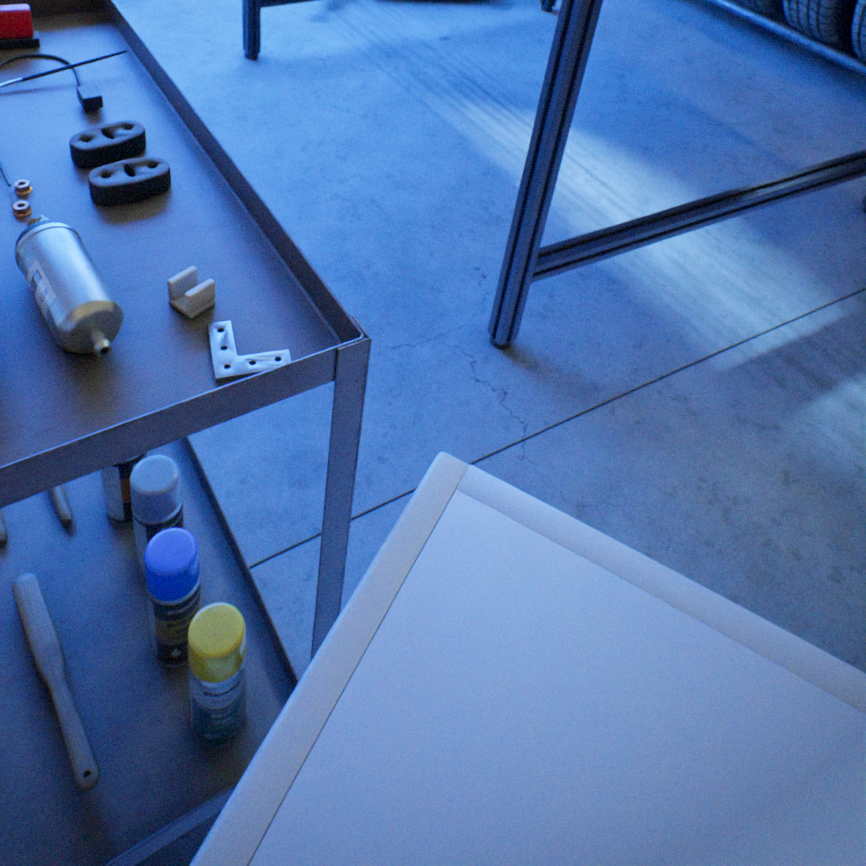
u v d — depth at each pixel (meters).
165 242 0.790
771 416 1.722
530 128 2.577
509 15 3.270
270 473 1.509
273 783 0.470
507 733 0.499
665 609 0.567
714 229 2.229
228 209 0.839
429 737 0.494
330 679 0.514
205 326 0.706
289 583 1.351
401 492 1.500
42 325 0.693
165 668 1.112
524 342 1.827
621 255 2.104
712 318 1.944
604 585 0.576
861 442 1.691
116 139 0.880
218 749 1.045
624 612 0.563
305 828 0.456
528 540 0.598
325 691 0.508
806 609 1.400
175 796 1.006
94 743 1.042
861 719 0.527
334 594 0.859
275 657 1.133
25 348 0.672
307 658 1.264
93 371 0.658
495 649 0.536
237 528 1.419
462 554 0.585
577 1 1.354
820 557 1.478
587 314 1.918
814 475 1.615
